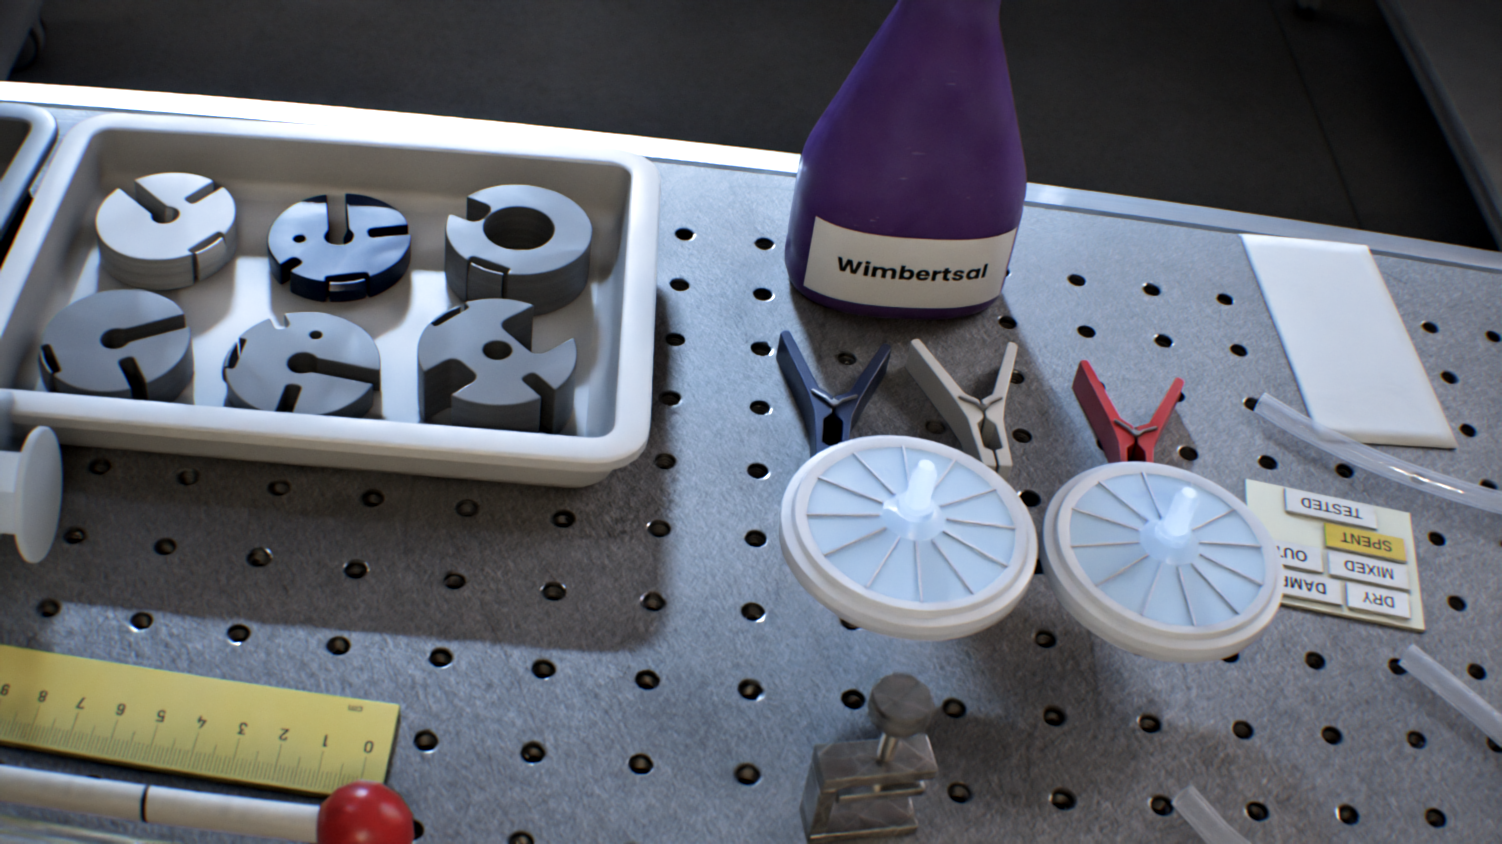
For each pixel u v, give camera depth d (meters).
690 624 0.445
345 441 0.447
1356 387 0.543
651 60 2.301
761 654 0.441
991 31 0.484
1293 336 0.558
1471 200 2.318
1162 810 0.425
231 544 0.446
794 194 0.533
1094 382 0.515
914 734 0.376
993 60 0.489
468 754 0.409
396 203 0.548
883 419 0.508
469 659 0.429
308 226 0.523
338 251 0.516
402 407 0.485
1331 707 0.448
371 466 0.464
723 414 0.502
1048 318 0.550
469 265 0.509
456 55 2.262
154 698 0.406
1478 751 0.441
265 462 0.468
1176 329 0.554
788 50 2.358
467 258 0.507
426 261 0.531
